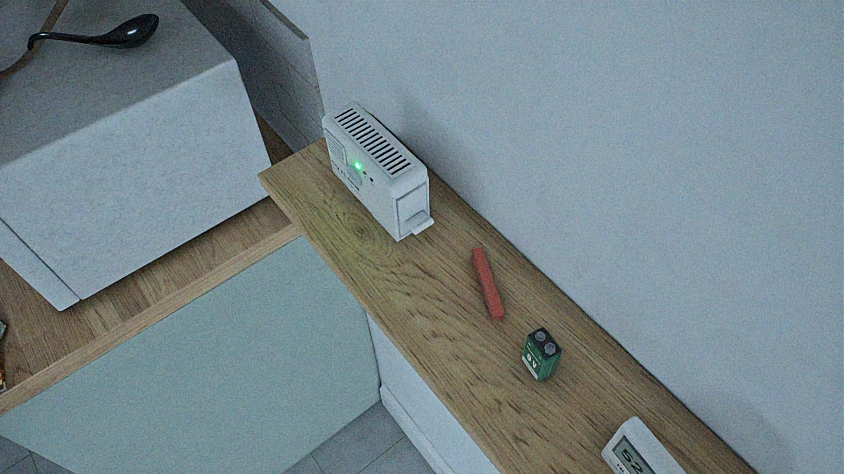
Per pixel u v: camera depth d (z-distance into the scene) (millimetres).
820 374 358
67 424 914
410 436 1610
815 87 270
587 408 491
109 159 735
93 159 722
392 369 1414
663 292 437
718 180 342
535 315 541
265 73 932
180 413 1094
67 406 887
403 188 532
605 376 506
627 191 410
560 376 507
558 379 506
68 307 865
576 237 491
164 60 758
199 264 903
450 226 600
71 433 934
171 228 872
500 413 490
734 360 414
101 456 1025
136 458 1099
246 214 956
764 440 434
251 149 871
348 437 1654
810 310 339
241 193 916
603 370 510
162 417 1066
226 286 941
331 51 697
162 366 970
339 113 575
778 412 406
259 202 969
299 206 618
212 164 843
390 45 573
